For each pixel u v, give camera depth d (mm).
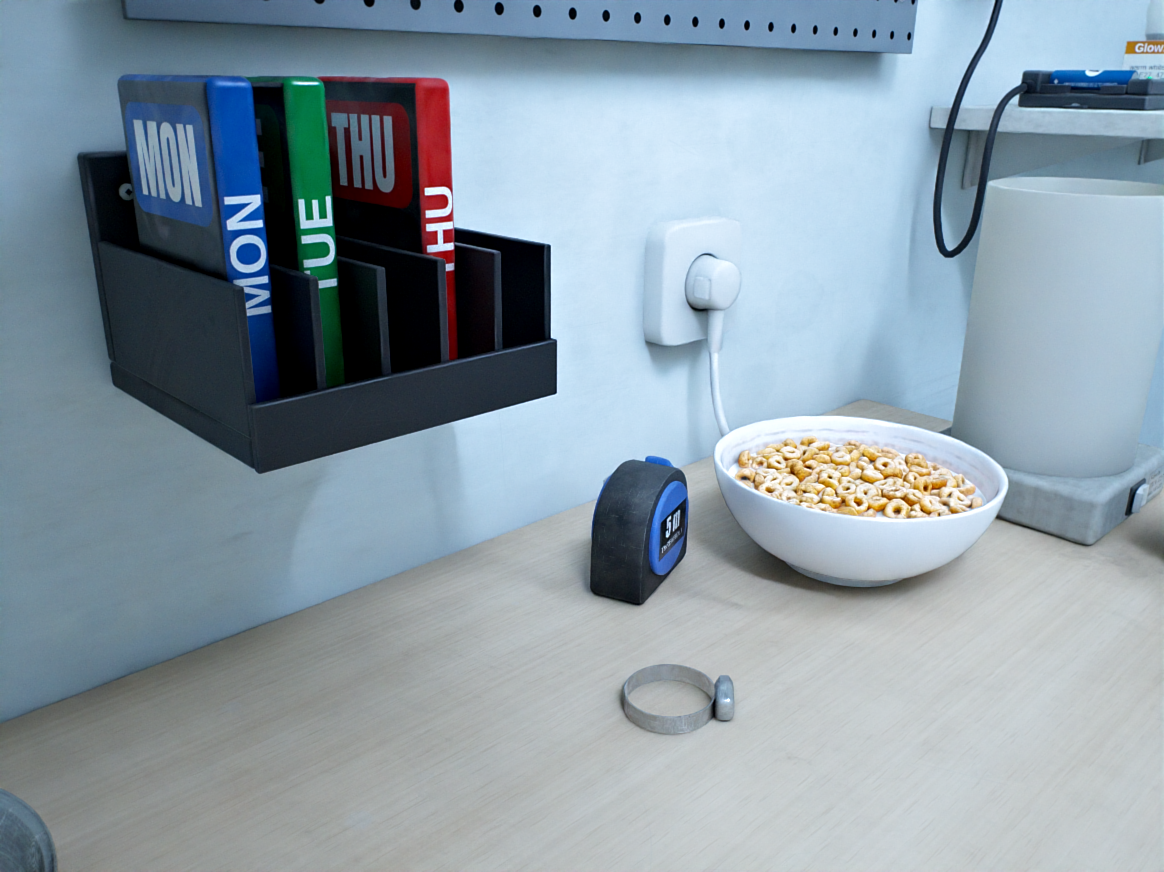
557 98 569
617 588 539
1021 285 612
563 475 654
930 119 857
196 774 407
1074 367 608
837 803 395
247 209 340
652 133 630
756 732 437
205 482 480
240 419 344
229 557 499
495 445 605
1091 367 606
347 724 440
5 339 403
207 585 495
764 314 764
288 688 465
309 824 381
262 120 354
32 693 448
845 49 712
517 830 379
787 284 775
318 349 351
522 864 363
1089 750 428
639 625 521
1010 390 632
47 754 418
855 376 885
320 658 489
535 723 442
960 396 678
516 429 614
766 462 610
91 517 446
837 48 705
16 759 415
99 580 456
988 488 573
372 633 511
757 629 519
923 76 834
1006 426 639
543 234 588
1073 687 472
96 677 467
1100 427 620
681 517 563
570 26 535
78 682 462
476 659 490
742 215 714
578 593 553
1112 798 399
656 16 576
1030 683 475
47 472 428
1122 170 1200
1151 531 637
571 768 413
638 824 383
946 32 842
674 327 666
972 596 555
